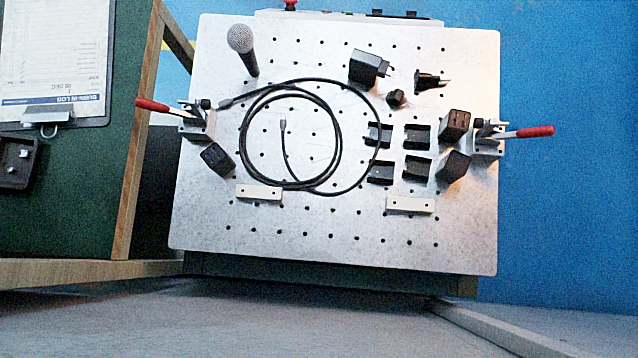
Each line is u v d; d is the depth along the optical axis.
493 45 0.876
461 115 0.775
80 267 0.667
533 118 1.647
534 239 1.568
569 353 0.456
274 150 0.853
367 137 0.843
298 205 0.833
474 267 0.801
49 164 0.791
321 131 0.857
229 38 0.731
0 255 0.795
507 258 1.559
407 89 0.866
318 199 0.833
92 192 0.779
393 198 0.806
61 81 0.815
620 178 1.595
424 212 0.813
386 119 0.857
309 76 0.878
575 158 1.614
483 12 1.730
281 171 0.846
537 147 1.626
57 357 0.375
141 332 0.513
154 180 1.296
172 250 1.413
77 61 0.821
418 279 0.912
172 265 1.053
